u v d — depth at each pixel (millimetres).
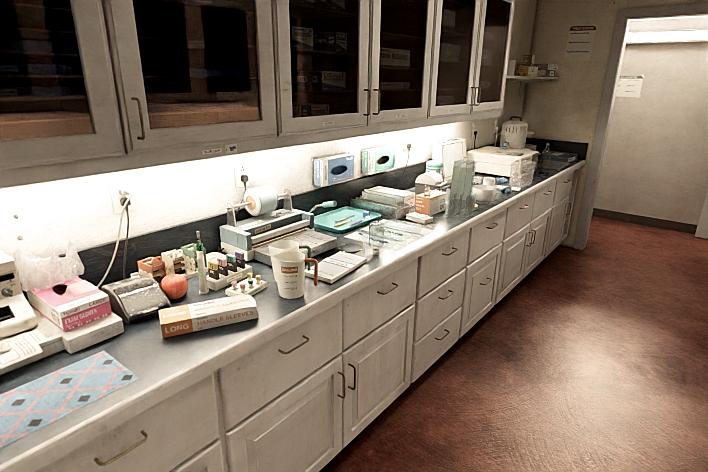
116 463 1027
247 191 1858
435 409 2226
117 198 1503
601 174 5269
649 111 4826
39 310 1281
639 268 3939
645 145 4926
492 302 2947
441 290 2256
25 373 1092
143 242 1594
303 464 1628
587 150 4109
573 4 3887
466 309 2595
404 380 2153
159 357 1161
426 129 3008
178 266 1590
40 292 1276
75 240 1433
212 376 1197
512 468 1895
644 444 2030
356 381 1803
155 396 1047
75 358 1152
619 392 2367
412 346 2170
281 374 1419
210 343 1225
